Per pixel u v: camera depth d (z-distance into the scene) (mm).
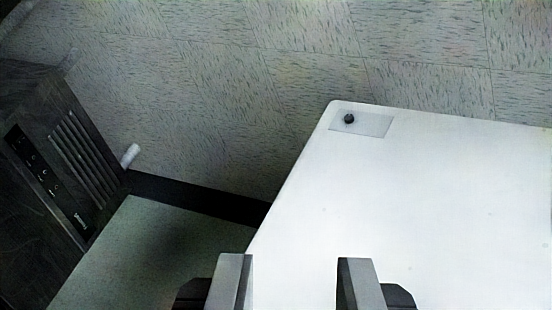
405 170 1529
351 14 1580
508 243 1329
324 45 1698
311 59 1759
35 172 2181
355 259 137
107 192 2451
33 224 2205
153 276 2381
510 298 1256
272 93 1945
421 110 1695
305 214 1541
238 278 127
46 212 2241
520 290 1259
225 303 116
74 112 2277
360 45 1637
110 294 2393
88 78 2409
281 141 2097
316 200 1557
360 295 120
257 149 2198
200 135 2312
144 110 2377
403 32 1542
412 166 1530
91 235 2415
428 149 1546
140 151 2620
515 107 1541
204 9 1827
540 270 1272
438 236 1390
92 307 2381
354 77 1728
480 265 1318
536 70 1440
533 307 1231
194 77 2081
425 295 1314
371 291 122
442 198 1447
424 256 1370
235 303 116
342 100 1816
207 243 2397
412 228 1423
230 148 2277
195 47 1968
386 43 1592
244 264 134
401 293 132
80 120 2302
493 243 1339
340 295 132
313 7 1624
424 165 1520
